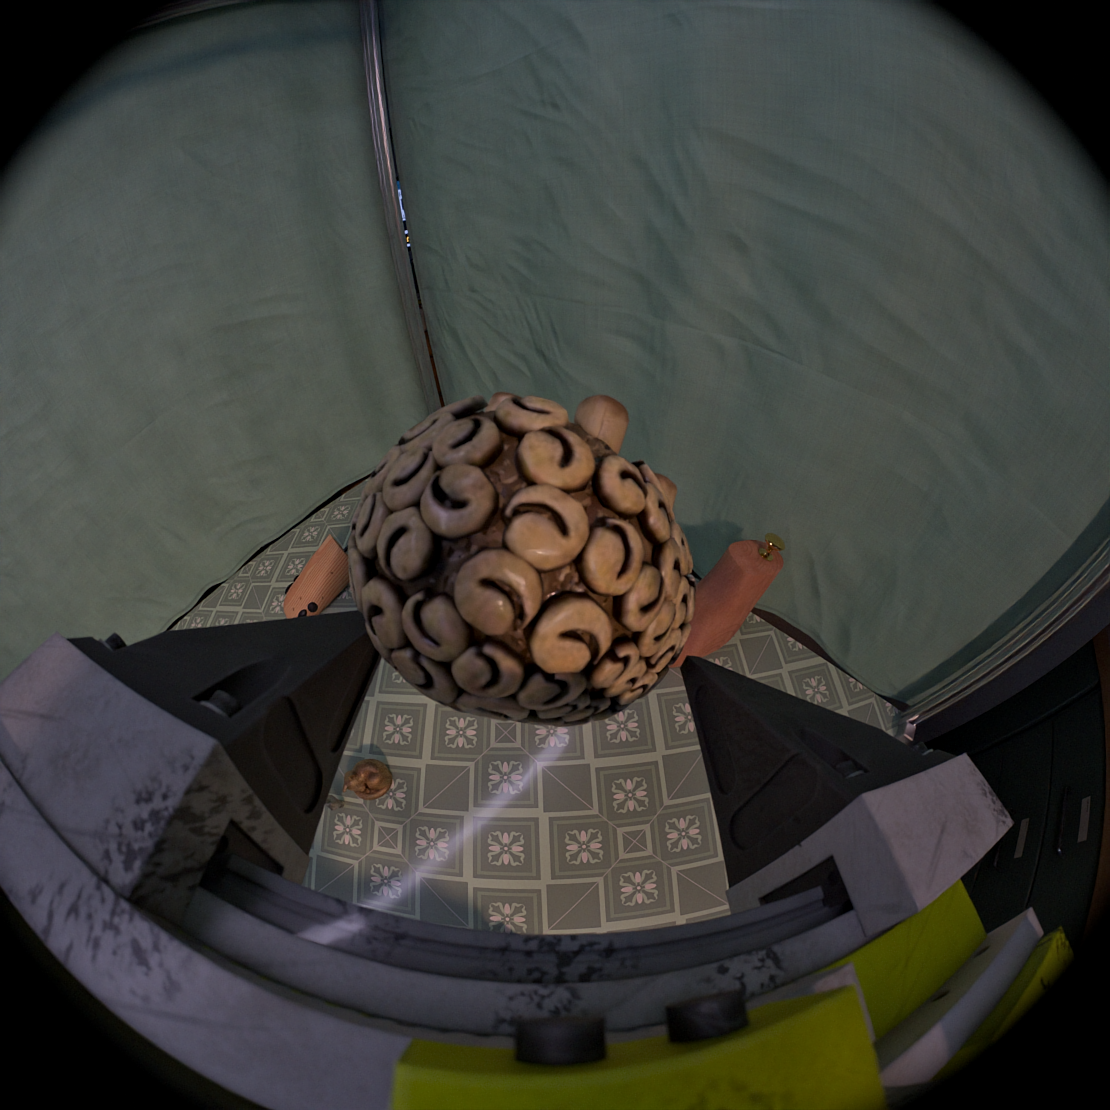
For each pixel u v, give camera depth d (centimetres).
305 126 21.2
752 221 18.0
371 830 26.5
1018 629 15.6
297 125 20.3
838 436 23.3
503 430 5.8
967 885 21.1
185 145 11.8
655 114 15.4
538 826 27.5
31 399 12.2
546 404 6.2
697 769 29.9
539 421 5.7
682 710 34.1
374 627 5.7
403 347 54.7
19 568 15.4
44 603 20.0
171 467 34.3
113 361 21.0
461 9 10.5
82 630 26.7
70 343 14.4
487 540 5.2
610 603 5.8
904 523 23.0
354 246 38.9
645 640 6.5
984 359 11.6
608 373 37.1
